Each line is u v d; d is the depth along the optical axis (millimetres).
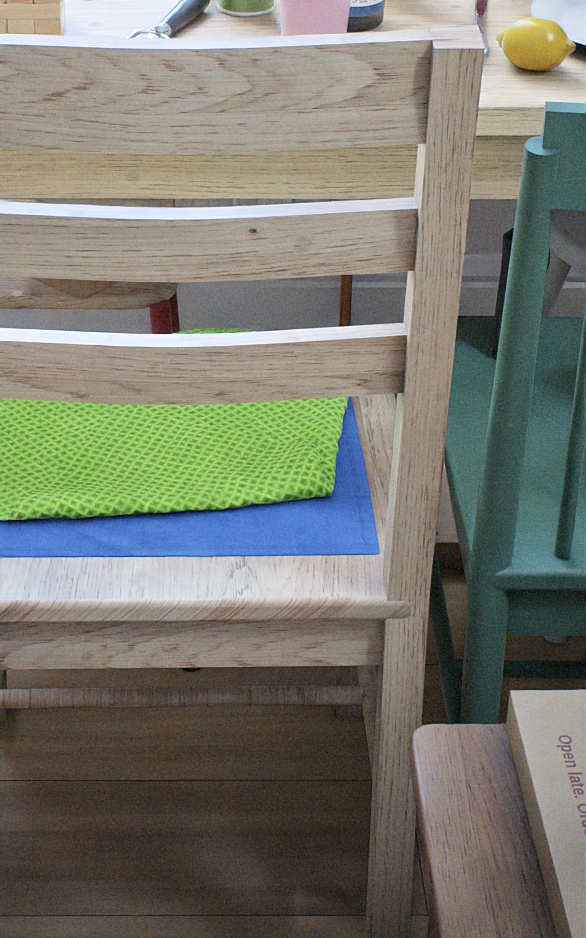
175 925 1955
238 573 1682
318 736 2195
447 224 1452
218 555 1703
